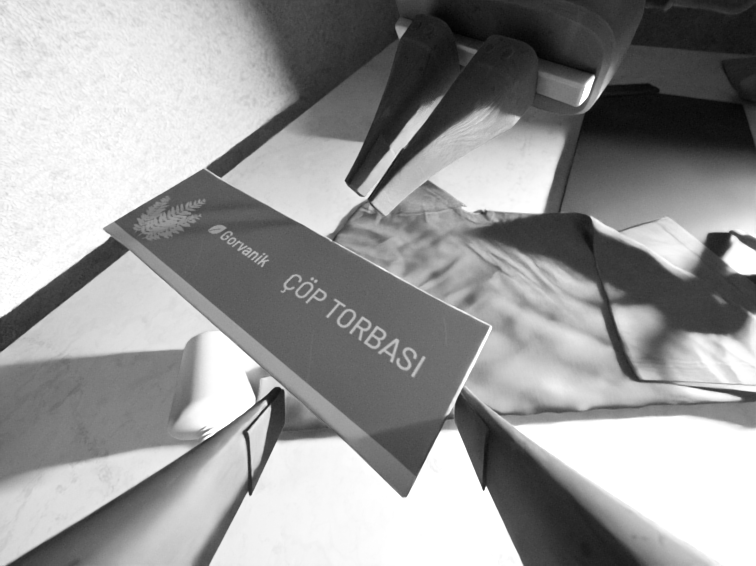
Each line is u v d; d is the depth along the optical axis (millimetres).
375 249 321
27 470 221
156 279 321
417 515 190
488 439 74
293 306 107
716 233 299
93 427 236
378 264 308
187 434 191
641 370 223
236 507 67
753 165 354
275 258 121
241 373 223
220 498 60
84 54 296
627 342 239
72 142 313
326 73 614
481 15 102
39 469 221
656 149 385
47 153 300
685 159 369
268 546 186
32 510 206
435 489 197
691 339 237
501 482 66
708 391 209
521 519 57
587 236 304
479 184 375
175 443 225
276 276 115
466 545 180
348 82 581
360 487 201
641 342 238
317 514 194
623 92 469
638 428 209
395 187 119
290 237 128
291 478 206
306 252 122
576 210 331
